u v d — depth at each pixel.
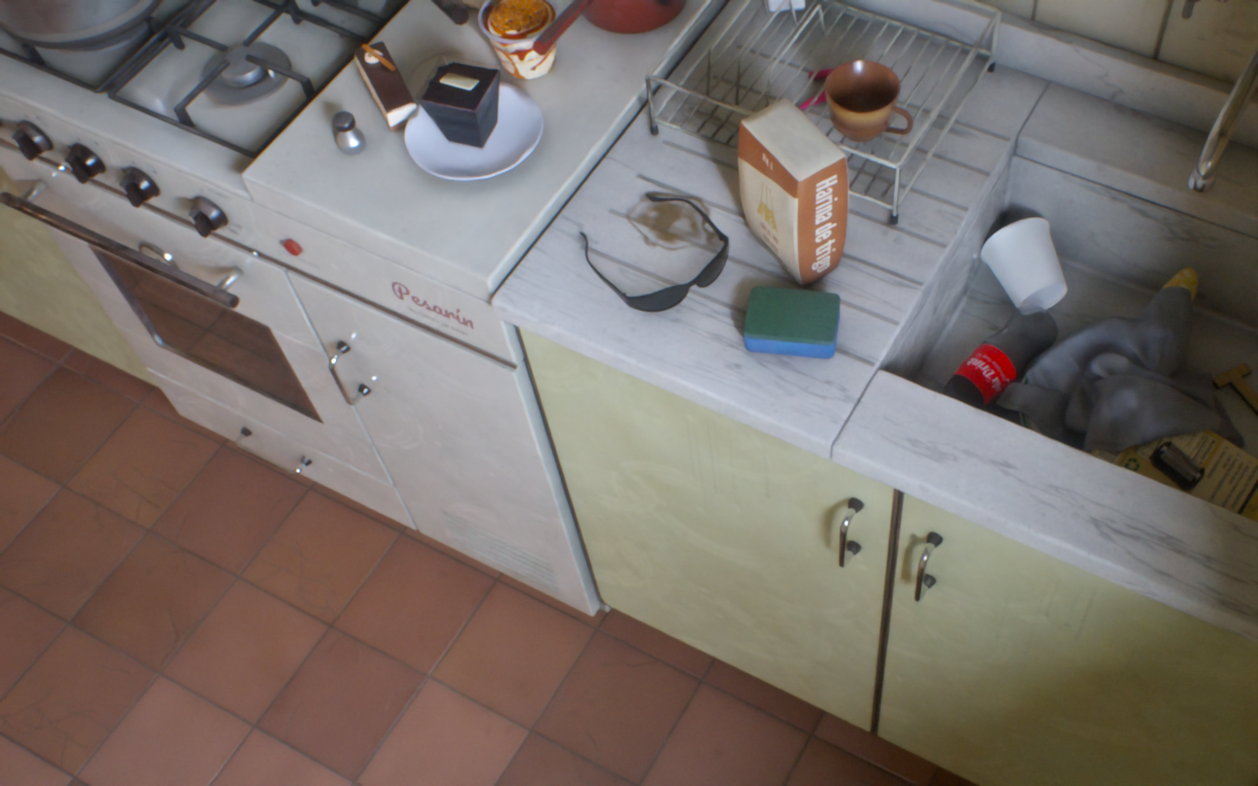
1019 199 1.630
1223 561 1.261
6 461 2.428
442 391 1.735
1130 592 1.333
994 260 1.613
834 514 1.508
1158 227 1.557
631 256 1.477
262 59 1.662
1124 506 1.295
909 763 2.083
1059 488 1.308
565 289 1.456
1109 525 1.285
